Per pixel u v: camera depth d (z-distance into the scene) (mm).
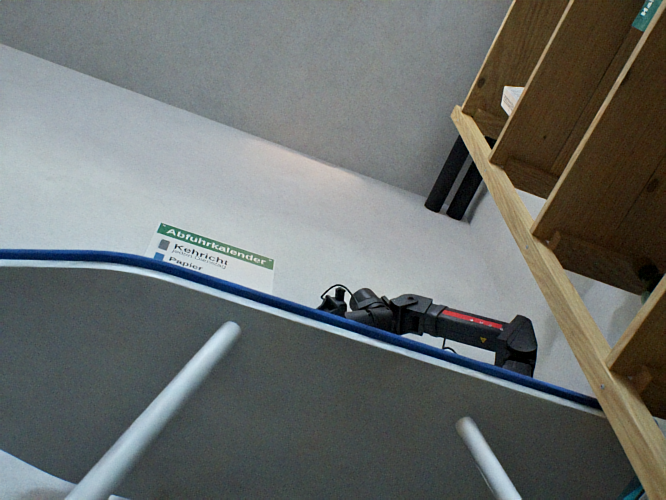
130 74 2416
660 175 1134
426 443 926
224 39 2367
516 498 789
